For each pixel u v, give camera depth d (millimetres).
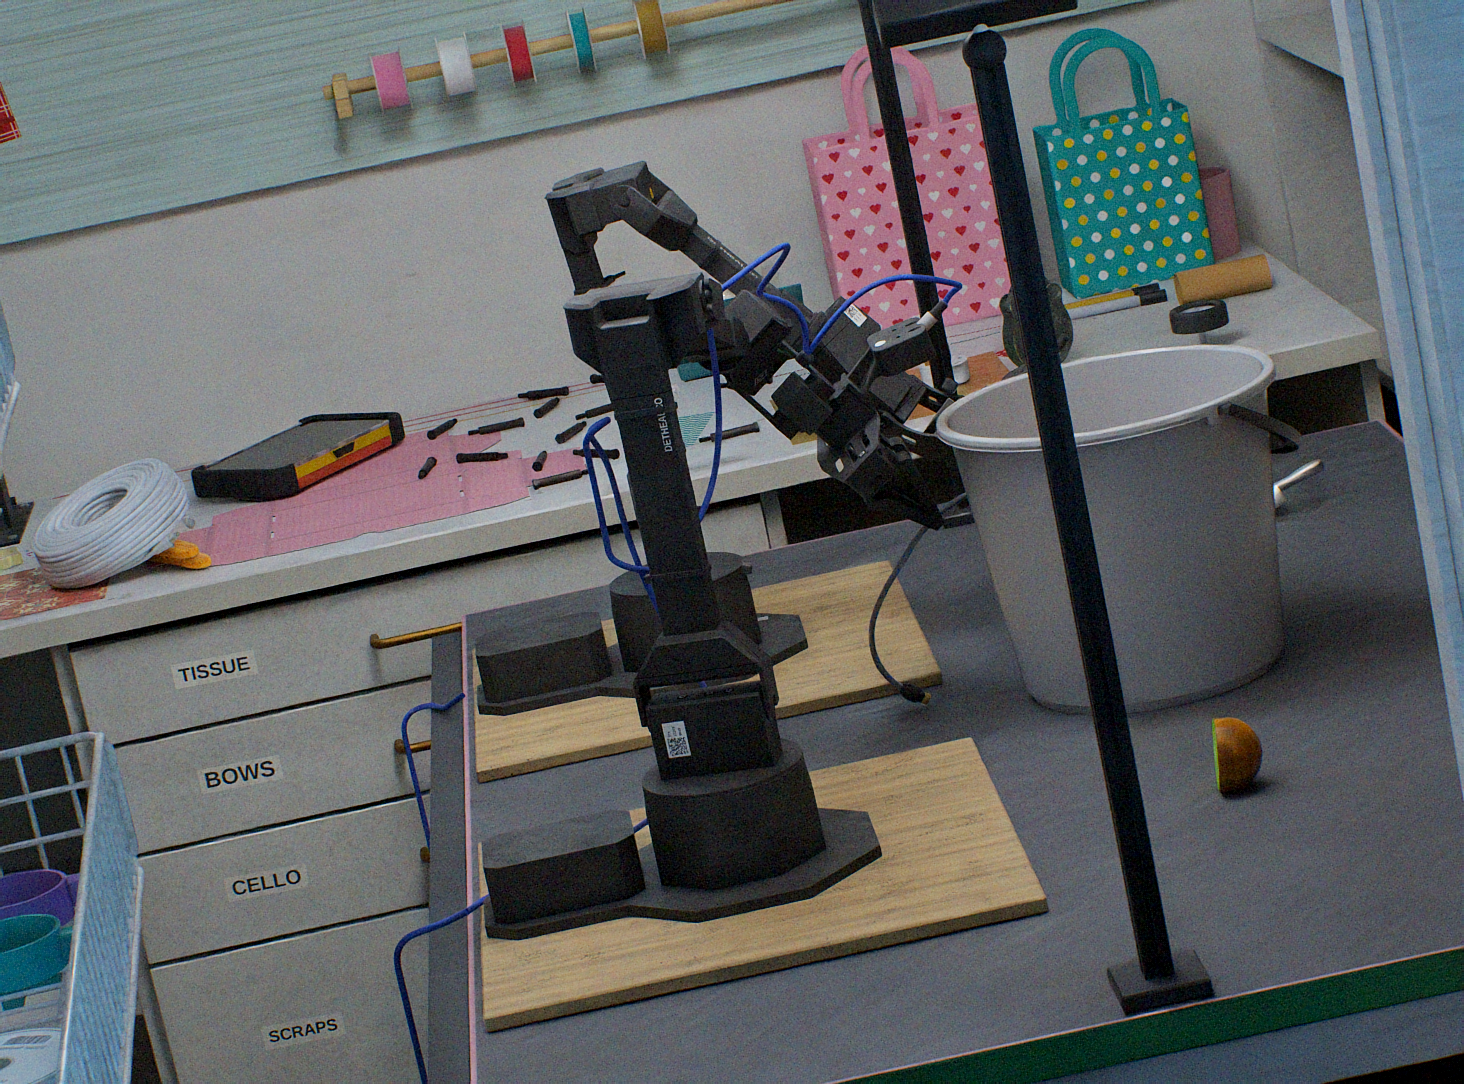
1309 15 4533
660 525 2910
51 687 4626
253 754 4062
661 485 2901
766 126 4572
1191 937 2694
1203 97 4610
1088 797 3021
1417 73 2221
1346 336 4051
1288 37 4404
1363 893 2709
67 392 4571
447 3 4487
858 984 2735
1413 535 3537
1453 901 2661
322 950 4117
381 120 4511
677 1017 2744
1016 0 2437
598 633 3529
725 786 2915
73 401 4574
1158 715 3182
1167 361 3348
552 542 4467
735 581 3521
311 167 4516
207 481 4345
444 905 3091
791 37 4531
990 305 4491
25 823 4661
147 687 4036
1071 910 2791
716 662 2925
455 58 4420
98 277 4544
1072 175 4459
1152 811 2960
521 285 4589
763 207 4593
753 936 2833
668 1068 2655
